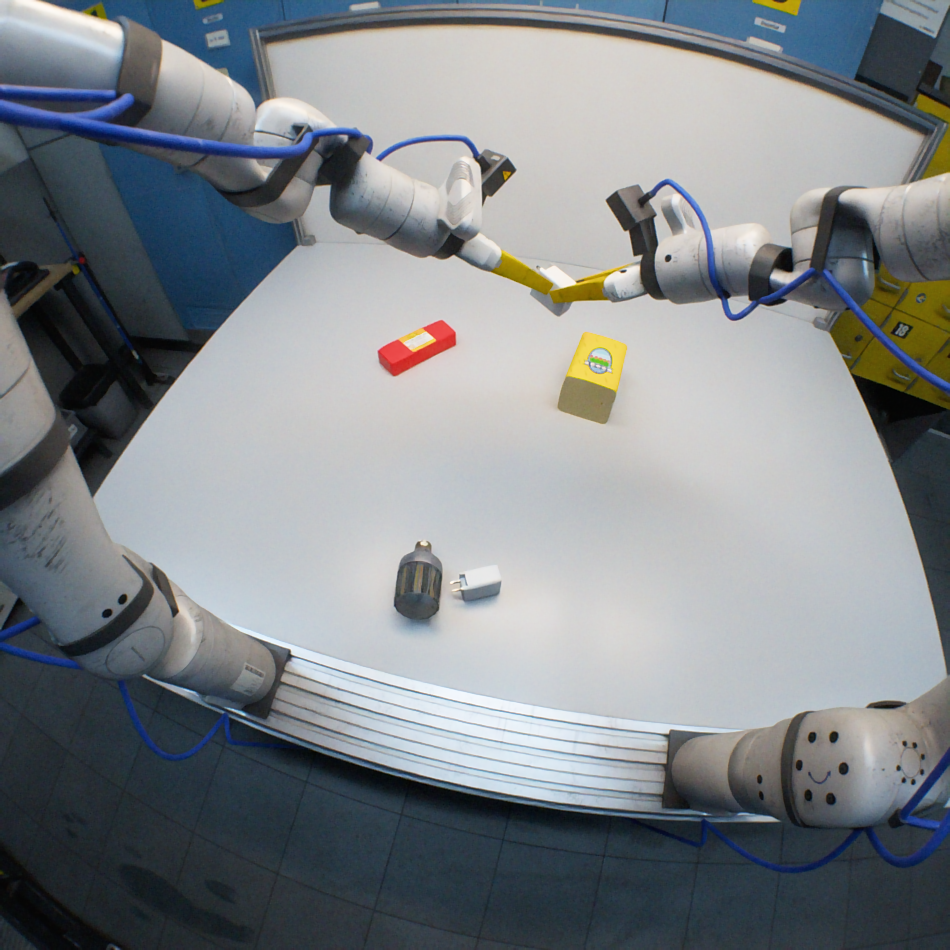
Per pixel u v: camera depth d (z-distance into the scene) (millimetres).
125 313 1961
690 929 825
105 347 1576
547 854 986
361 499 745
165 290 1746
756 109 721
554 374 926
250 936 802
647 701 558
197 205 1347
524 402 877
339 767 1119
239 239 1459
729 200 923
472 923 873
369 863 963
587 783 466
